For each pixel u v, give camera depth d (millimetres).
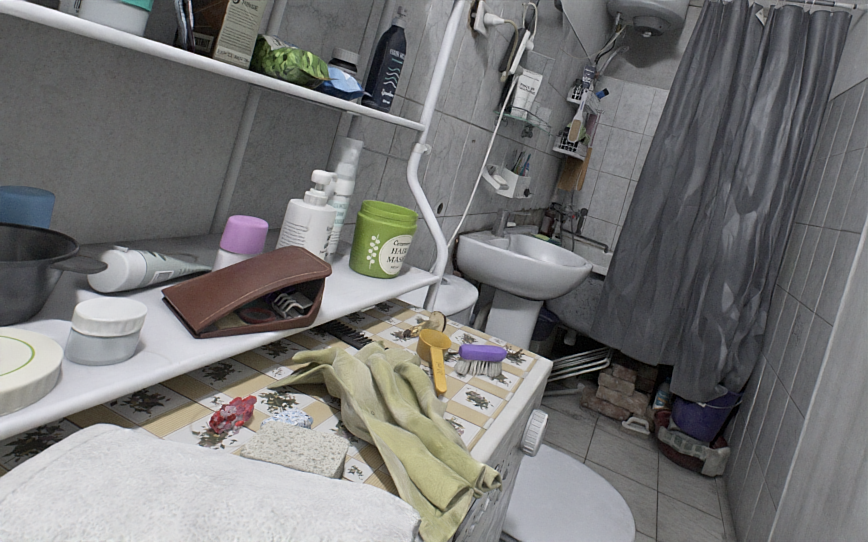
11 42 493
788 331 1980
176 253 642
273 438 383
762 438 1907
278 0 769
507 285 1711
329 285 683
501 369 670
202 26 579
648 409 2606
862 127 1840
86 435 277
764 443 1868
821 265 1833
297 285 583
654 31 2826
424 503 397
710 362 2180
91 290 488
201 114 706
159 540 231
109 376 369
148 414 413
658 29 2798
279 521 248
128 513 237
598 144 3300
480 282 1792
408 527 280
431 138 1351
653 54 3255
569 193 3329
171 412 423
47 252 449
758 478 1819
